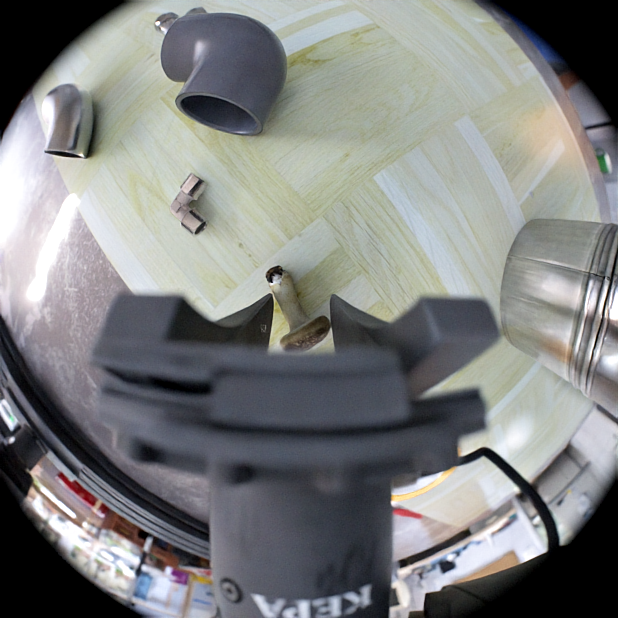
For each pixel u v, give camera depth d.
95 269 0.155
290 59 0.116
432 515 0.306
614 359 0.053
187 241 0.154
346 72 0.121
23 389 0.154
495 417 0.225
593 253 0.076
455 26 0.091
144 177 0.137
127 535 0.972
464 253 0.165
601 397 0.064
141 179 0.137
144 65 0.101
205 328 0.053
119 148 0.126
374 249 0.162
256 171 0.143
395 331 0.056
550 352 0.120
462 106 0.128
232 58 0.071
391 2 0.087
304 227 0.156
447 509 0.306
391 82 0.124
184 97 0.082
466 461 0.061
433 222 0.157
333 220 0.155
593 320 0.074
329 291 0.169
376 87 0.126
